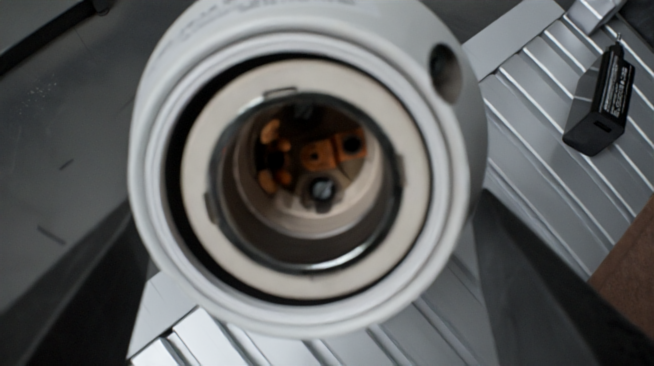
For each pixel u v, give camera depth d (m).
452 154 0.073
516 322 0.086
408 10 0.083
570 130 0.313
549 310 0.075
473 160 0.079
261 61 0.092
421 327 0.280
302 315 0.083
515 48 0.357
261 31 0.069
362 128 0.102
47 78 1.319
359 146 0.105
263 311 0.083
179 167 0.087
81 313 0.076
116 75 1.334
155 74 0.077
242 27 0.068
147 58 1.358
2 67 1.291
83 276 0.077
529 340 0.082
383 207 0.080
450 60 0.092
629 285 0.292
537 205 0.311
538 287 0.078
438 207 0.076
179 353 0.277
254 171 0.099
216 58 0.070
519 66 0.348
